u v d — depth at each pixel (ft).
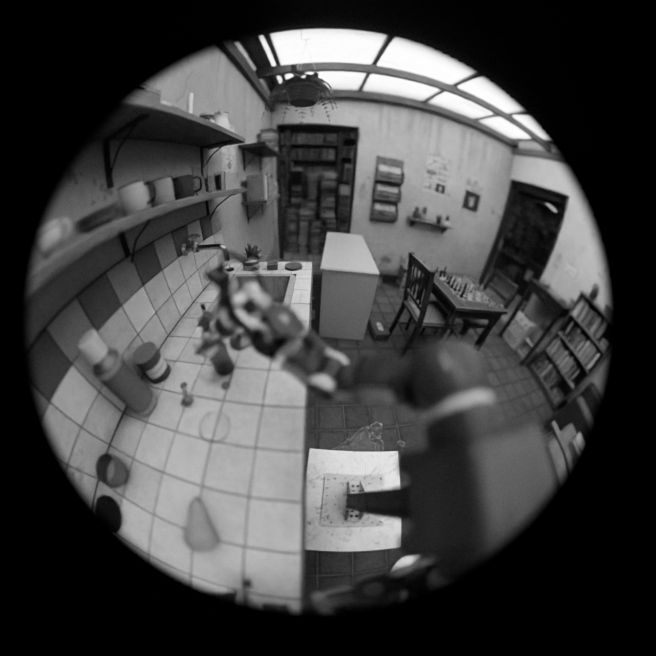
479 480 0.261
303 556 0.633
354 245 6.480
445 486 0.353
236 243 4.221
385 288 9.229
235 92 2.128
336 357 1.214
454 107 3.559
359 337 6.305
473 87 1.782
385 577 0.385
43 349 0.432
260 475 1.063
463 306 3.862
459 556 0.165
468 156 5.172
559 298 3.666
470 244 8.035
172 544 0.494
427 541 0.289
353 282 5.050
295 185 10.363
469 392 0.534
